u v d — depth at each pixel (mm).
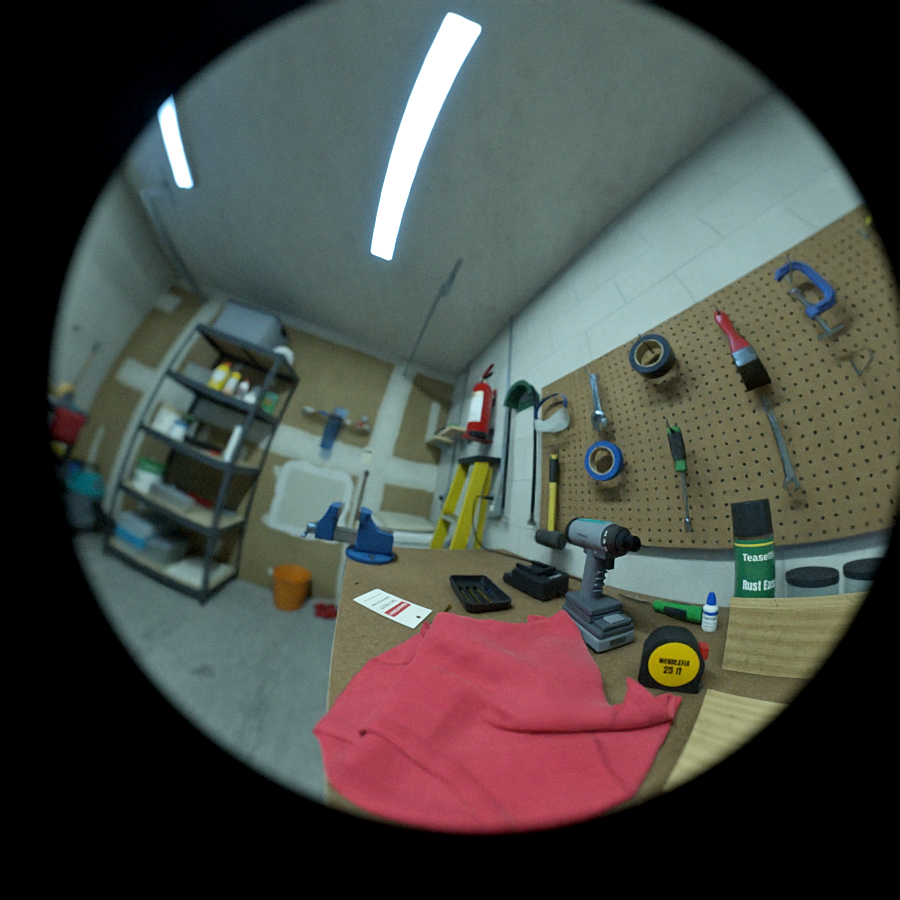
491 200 826
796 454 160
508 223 926
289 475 1299
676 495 353
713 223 354
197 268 961
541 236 964
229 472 795
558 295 1075
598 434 606
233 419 1159
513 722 75
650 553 363
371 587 318
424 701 89
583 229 879
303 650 543
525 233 964
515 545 772
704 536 267
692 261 430
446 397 2302
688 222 436
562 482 667
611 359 639
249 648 373
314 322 1761
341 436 1625
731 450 277
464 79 344
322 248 1066
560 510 630
